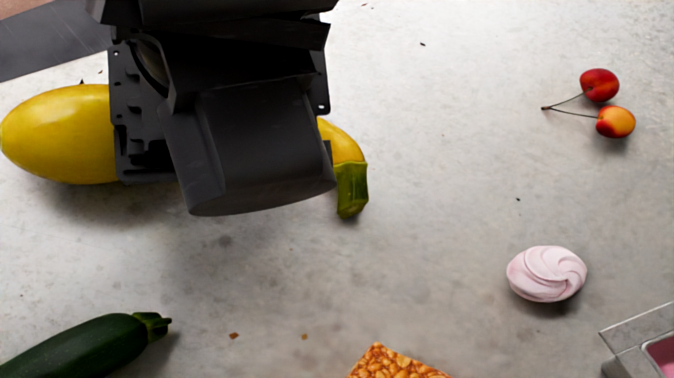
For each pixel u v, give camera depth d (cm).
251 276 63.1
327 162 42.8
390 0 73.1
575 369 63.2
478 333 63.4
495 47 72.6
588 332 64.3
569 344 63.8
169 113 42.4
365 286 63.8
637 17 75.4
